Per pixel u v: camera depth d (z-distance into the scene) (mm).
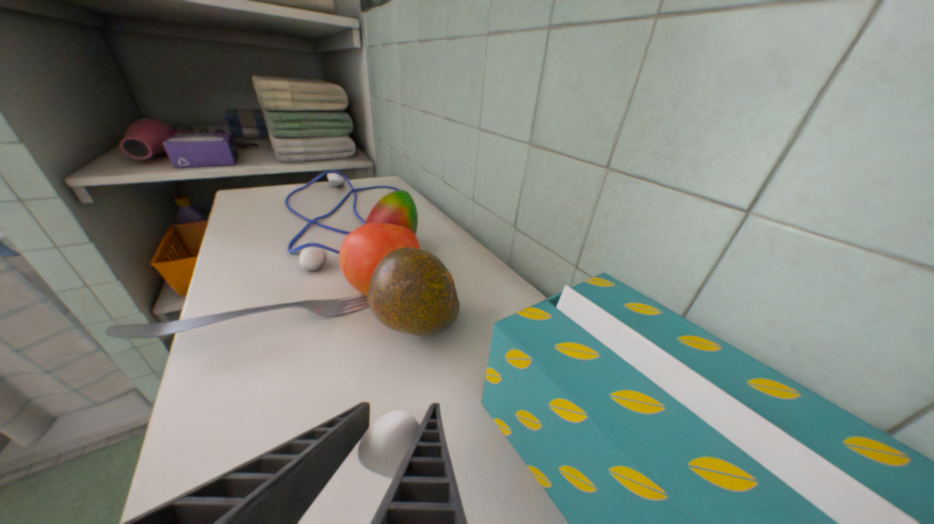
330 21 730
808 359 183
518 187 379
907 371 152
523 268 407
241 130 1056
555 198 329
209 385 219
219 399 211
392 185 638
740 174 191
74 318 811
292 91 783
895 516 96
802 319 181
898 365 154
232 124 1037
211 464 177
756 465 120
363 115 953
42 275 662
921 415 153
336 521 159
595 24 250
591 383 147
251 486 85
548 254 359
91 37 906
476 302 325
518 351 165
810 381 184
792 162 170
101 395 840
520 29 319
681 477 114
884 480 119
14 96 572
